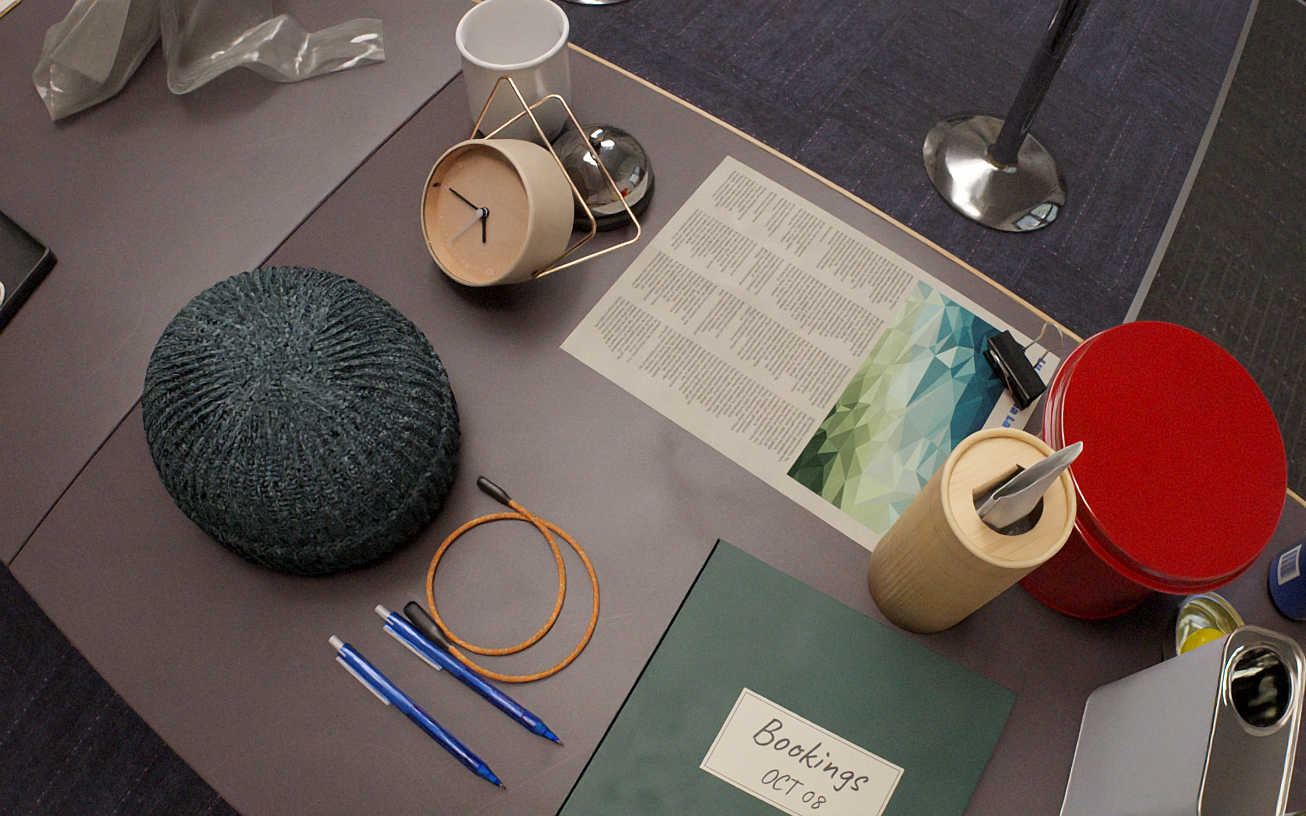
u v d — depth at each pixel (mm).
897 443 662
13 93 790
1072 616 612
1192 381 523
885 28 2031
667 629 591
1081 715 589
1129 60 2043
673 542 632
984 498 541
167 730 571
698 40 1994
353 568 619
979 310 705
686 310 698
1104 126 1949
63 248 715
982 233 1817
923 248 725
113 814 1354
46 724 1403
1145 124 1961
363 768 569
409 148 752
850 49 1999
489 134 729
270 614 605
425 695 589
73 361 674
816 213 734
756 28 2014
